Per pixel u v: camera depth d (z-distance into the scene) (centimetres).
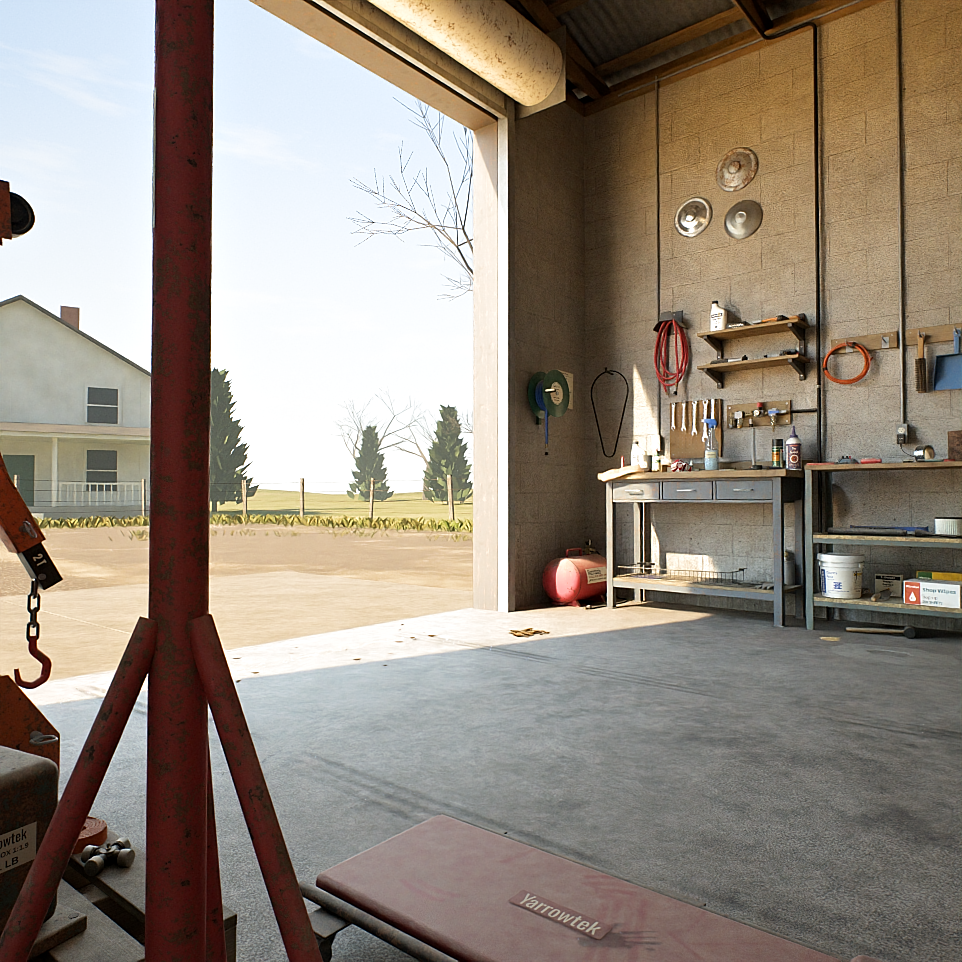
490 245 477.5
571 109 543.7
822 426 444.2
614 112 540.6
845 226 437.9
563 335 531.1
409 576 686.0
